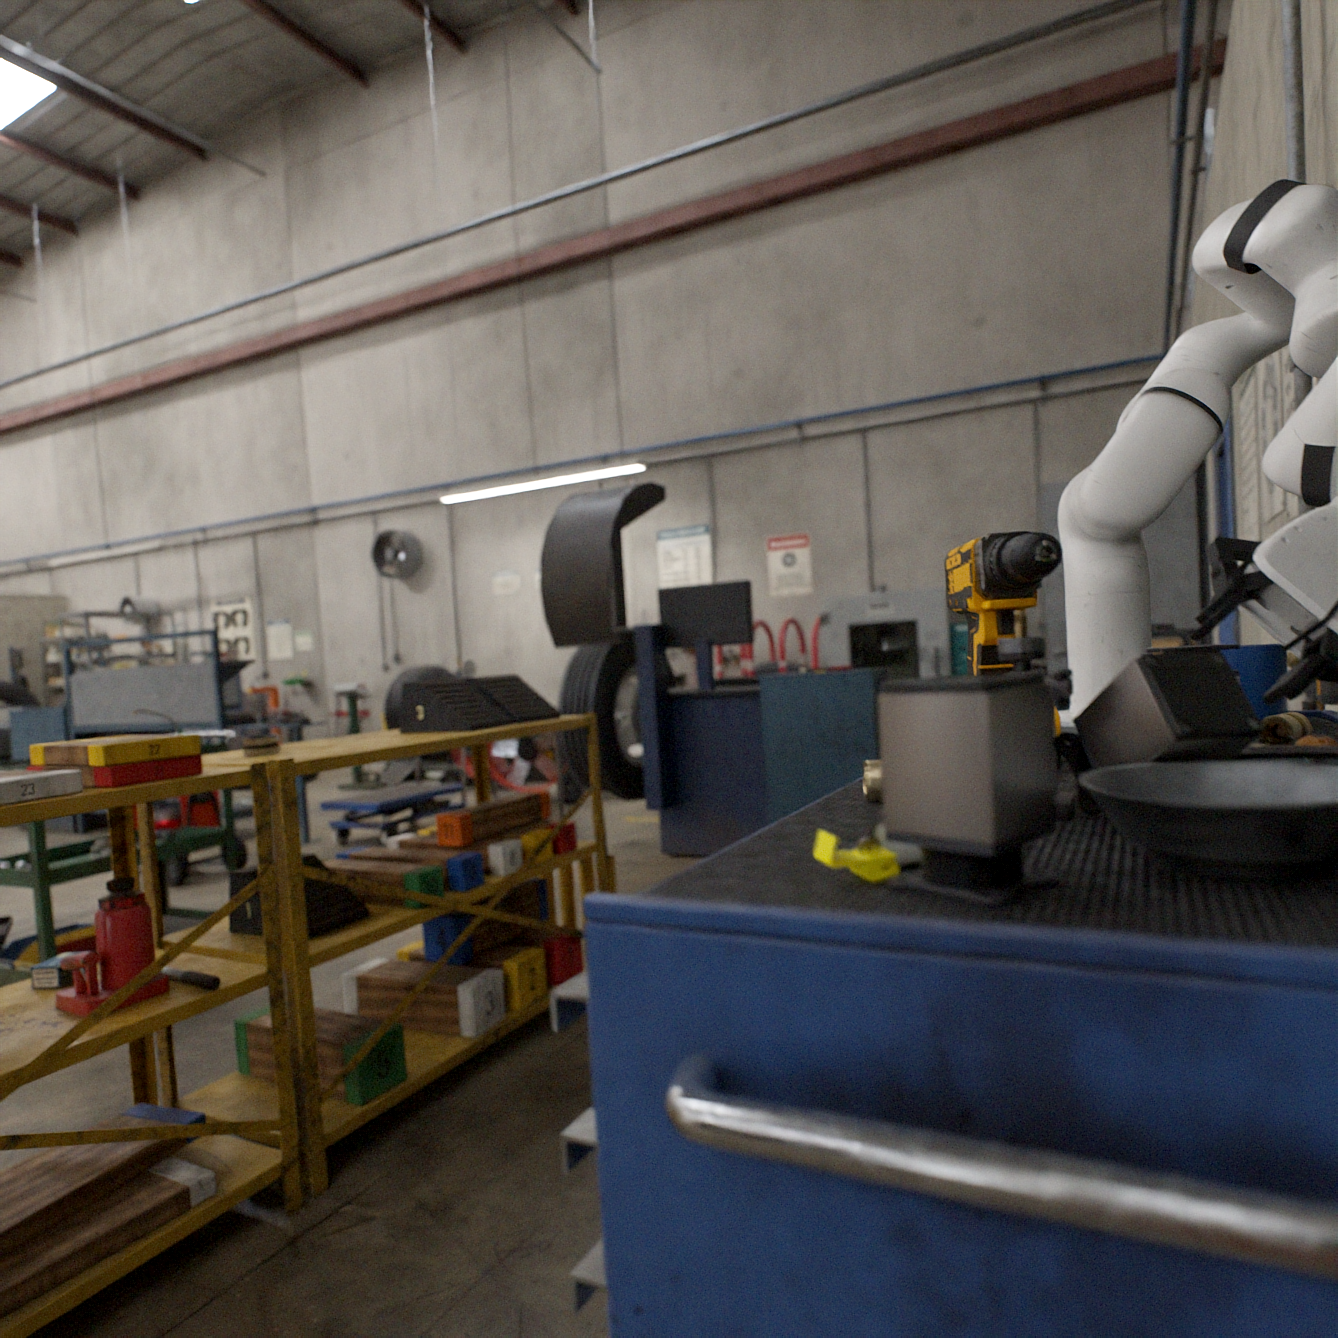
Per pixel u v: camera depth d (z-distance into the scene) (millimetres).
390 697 9057
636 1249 443
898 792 446
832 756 4222
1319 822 402
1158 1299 338
